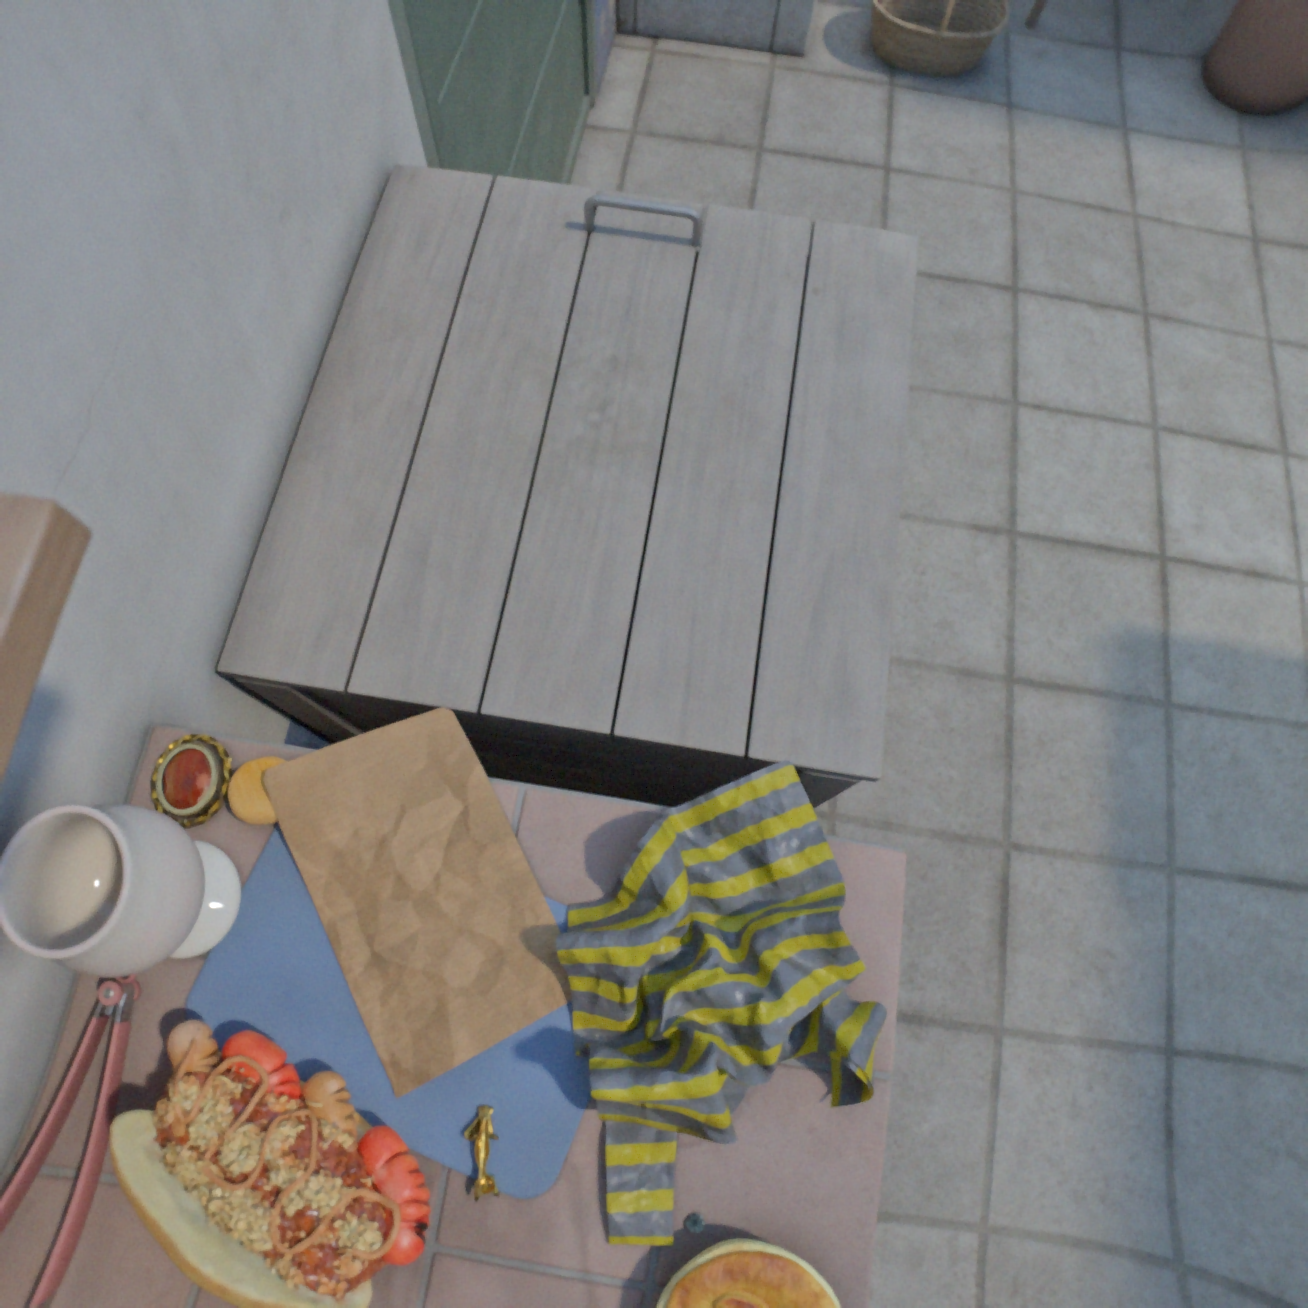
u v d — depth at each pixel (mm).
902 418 800
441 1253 522
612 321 828
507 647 717
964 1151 1300
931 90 2051
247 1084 505
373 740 631
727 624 728
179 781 603
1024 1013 1370
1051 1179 1287
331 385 797
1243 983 1387
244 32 589
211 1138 476
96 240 487
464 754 631
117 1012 541
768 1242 528
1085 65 2107
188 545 650
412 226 861
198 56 545
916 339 1797
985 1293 1234
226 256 631
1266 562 1648
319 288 793
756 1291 488
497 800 615
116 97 480
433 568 739
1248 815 1482
